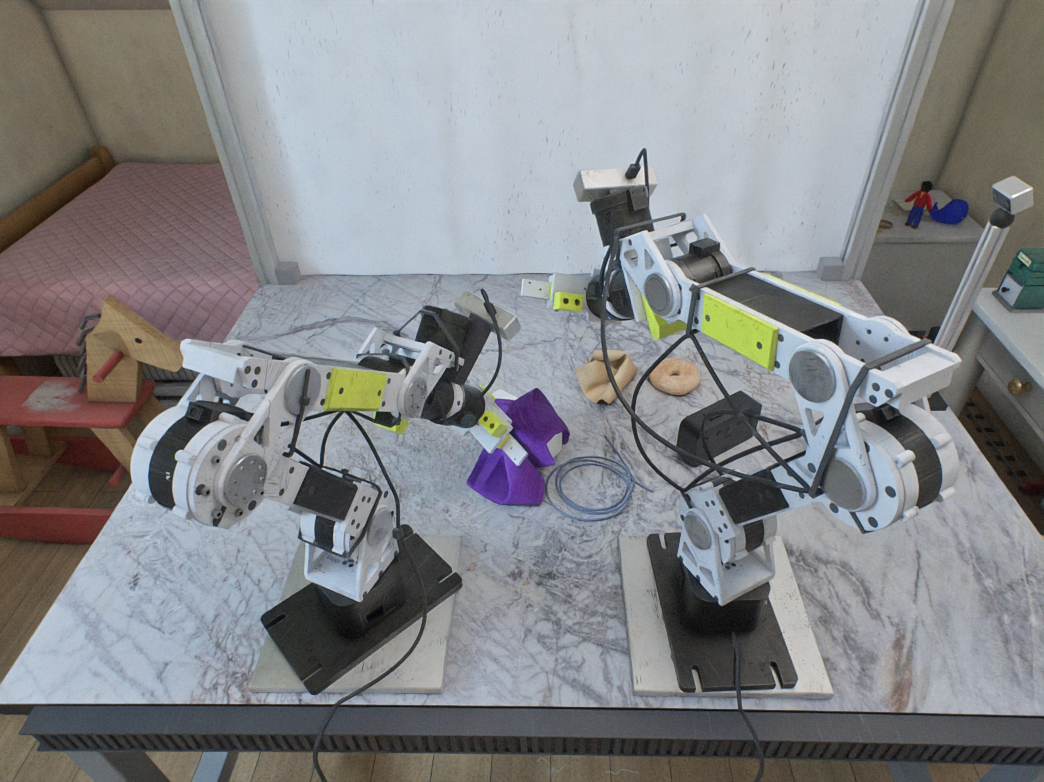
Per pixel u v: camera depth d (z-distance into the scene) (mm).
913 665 767
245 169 1300
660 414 1104
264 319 1350
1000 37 2185
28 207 2148
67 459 2023
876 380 461
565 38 1175
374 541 726
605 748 734
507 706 742
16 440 1978
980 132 2277
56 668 788
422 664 766
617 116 1256
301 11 1158
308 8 1155
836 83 1213
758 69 1198
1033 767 844
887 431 491
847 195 1343
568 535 918
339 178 1342
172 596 858
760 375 1177
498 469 1014
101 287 1840
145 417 1815
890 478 478
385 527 740
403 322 1331
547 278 1451
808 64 1195
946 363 469
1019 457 2019
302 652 770
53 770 1400
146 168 2469
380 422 732
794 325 531
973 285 971
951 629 800
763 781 1351
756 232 1399
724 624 767
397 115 1266
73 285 1845
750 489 617
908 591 841
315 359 651
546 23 1161
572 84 1223
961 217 2220
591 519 933
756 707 734
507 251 1433
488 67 1206
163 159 2572
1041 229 1990
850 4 1136
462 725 728
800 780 1351
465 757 1396
